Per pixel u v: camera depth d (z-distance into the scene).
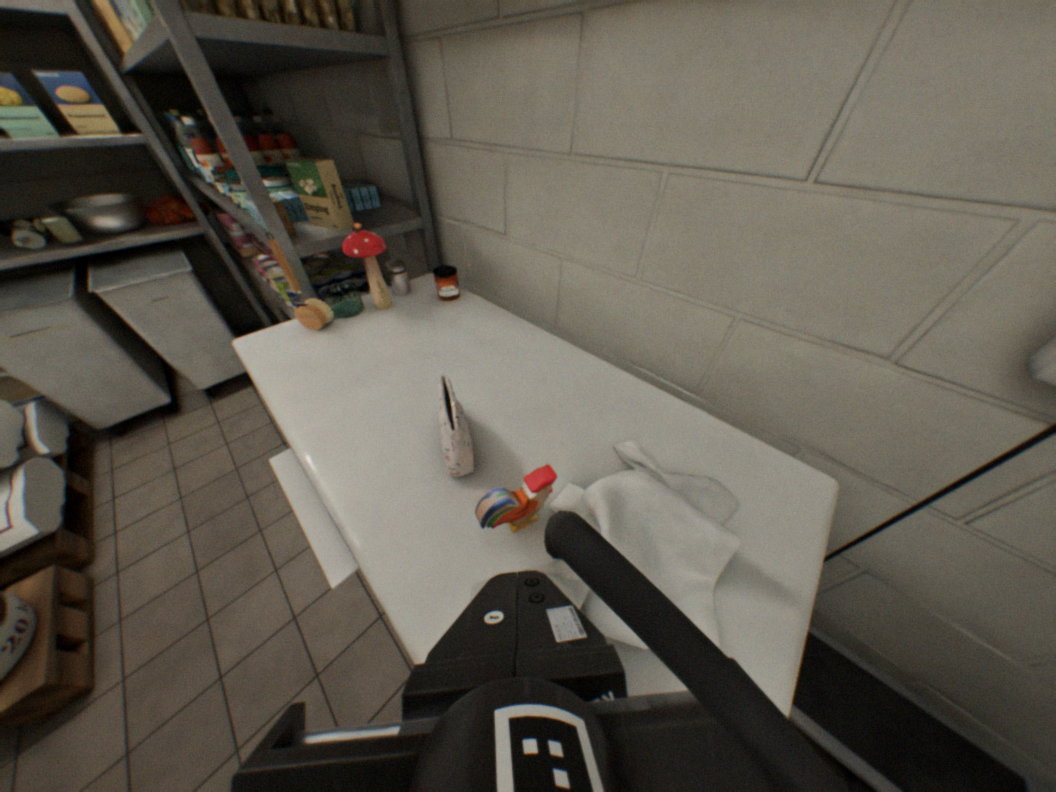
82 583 1.065
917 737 0.549
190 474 1.426
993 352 0.381
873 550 0.586
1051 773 0.555
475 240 0.969
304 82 1.246
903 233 0.387
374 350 0.708
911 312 0.413
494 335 0.756
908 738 0.548
